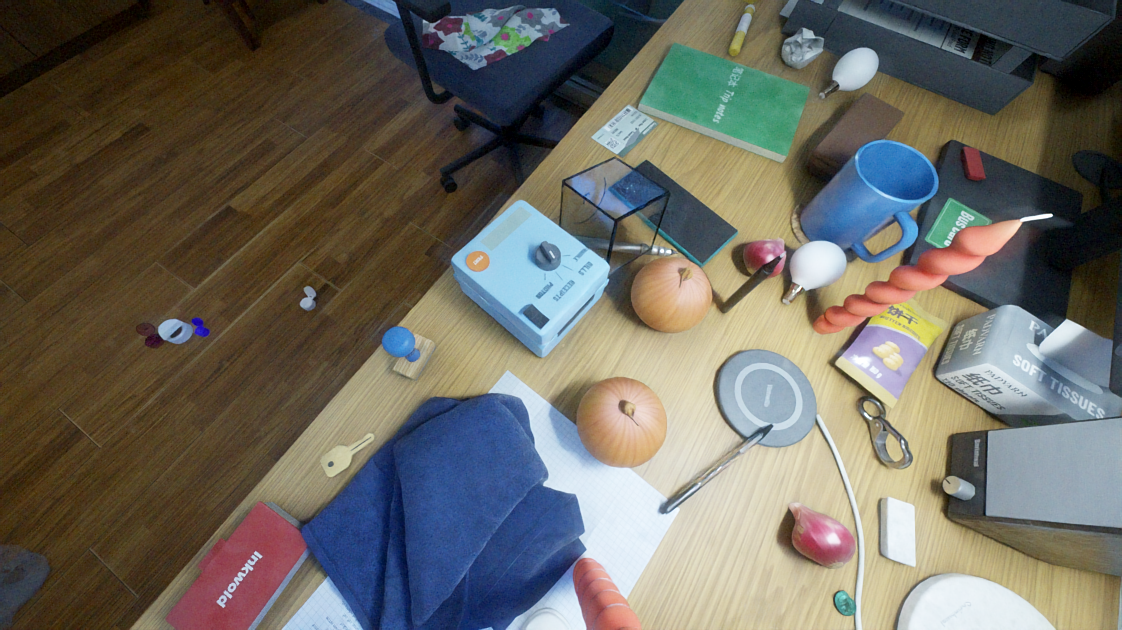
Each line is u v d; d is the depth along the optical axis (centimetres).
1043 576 33.8
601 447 31.4
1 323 117.1
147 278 124.2
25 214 131.8
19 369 112.1
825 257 39.7
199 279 124.6
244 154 144.4
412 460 31.5
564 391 38.8
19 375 111.4
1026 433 31.5
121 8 163.1
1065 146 53.8
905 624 31.2
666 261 37.4
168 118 150.1
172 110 151.7
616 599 21.4
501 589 30.7
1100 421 27.5
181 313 120.0
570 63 99.0
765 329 42.0
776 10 63.6
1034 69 52.1
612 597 21.4
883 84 57.5
